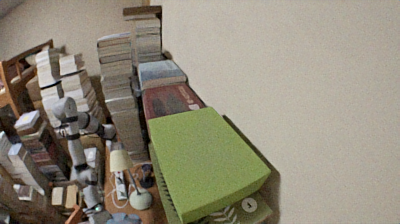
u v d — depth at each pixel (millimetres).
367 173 70
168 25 640
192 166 188
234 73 260
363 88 75
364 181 71
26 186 560
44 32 1269
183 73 505
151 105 373
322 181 123
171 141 223
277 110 184
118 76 612
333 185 108
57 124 908
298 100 150
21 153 660
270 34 165
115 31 1878
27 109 1464
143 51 834
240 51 230
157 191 871
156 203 799
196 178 173
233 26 229
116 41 524
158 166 247
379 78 57
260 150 229
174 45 595
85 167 520
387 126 53
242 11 198
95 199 475
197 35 369
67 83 859
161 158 195
